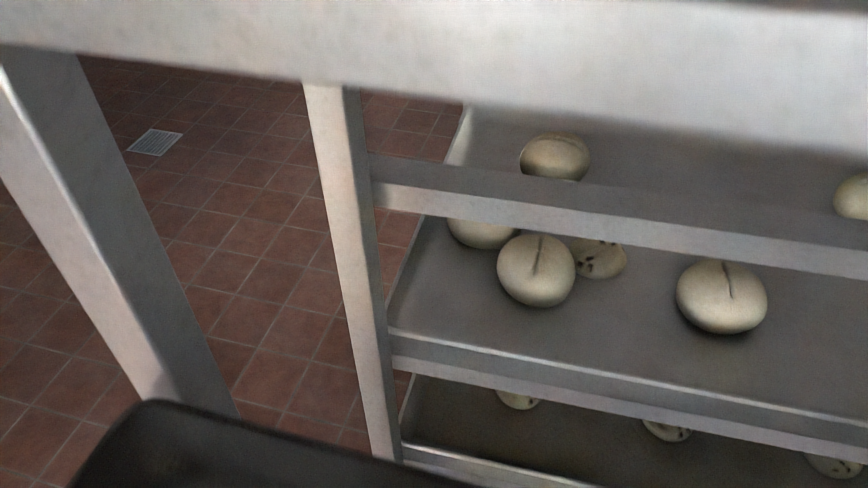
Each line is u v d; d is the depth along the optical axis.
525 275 0.562
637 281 0.604
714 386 0.516
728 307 0.530
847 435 0.483
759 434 0.496
